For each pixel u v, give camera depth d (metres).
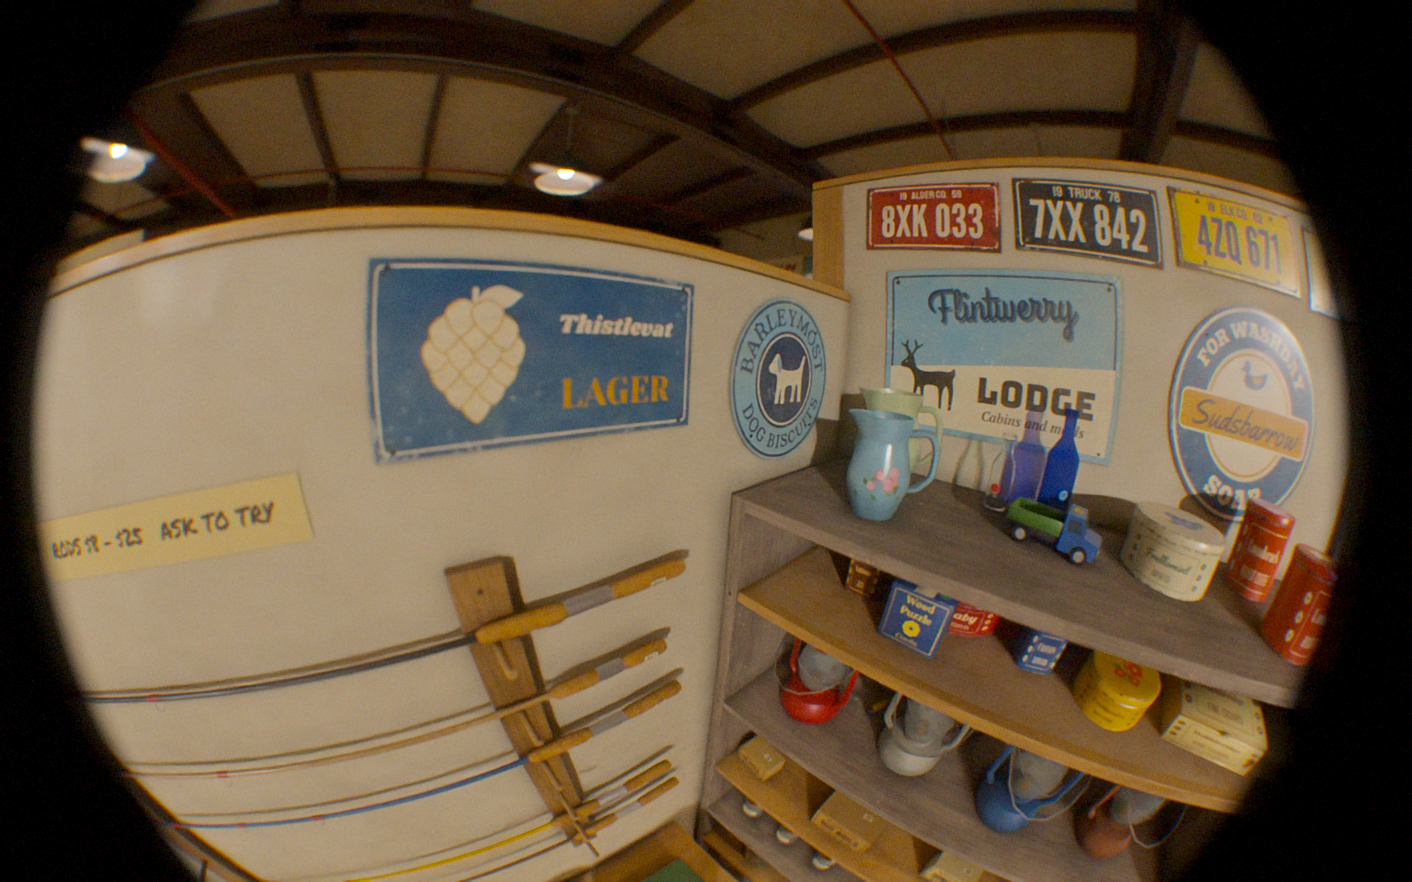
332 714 0.253
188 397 0.139
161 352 0.107
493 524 0.387
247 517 0.196
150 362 0.098
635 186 4.741
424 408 0.313
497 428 0.368
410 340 0.290
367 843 0.247
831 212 0.770
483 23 1.298
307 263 0.204
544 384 0.393
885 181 0.652
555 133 3.078
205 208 1.439
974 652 0.423
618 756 0.606
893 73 1.752
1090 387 0.422
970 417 0.620
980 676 0.375
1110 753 0.165
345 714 0.266
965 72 1.440
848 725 0.617
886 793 0.439
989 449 0.598
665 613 0.600
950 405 0.650
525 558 0.420
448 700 0.366
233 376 0.174
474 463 0.361
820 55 1.788
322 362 0.238
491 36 1.314
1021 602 0.286
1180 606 0.175
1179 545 0.198
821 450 0.823
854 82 2.008
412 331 0.289
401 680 0.321
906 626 0.464
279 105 1.052
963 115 2.000
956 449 0.654
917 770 0.453
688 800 0.874
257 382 0.194
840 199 0.743
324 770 0.229
